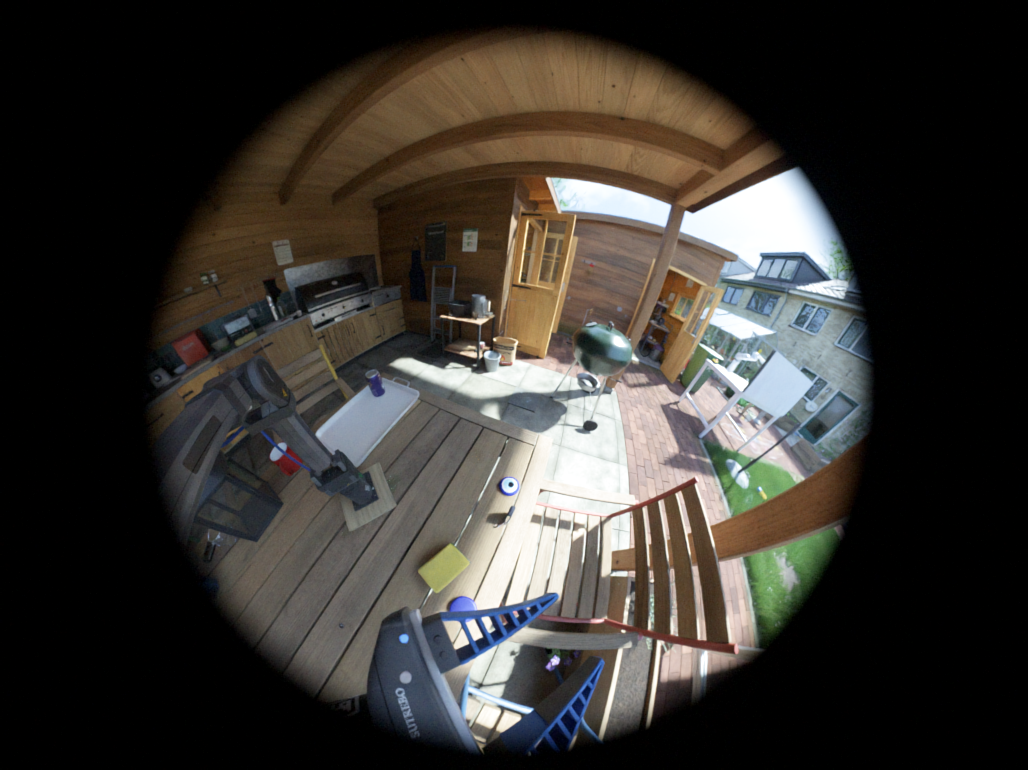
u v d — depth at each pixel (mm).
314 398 752
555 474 1256
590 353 1268
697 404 2285
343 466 266
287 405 149
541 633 206
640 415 1887
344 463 272
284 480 295
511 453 560
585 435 1584
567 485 561
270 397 118
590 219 2069
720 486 1056
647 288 1345
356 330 1905
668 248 994
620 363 1211
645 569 334
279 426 153
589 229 2252
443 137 570
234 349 556
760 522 147
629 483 1196
